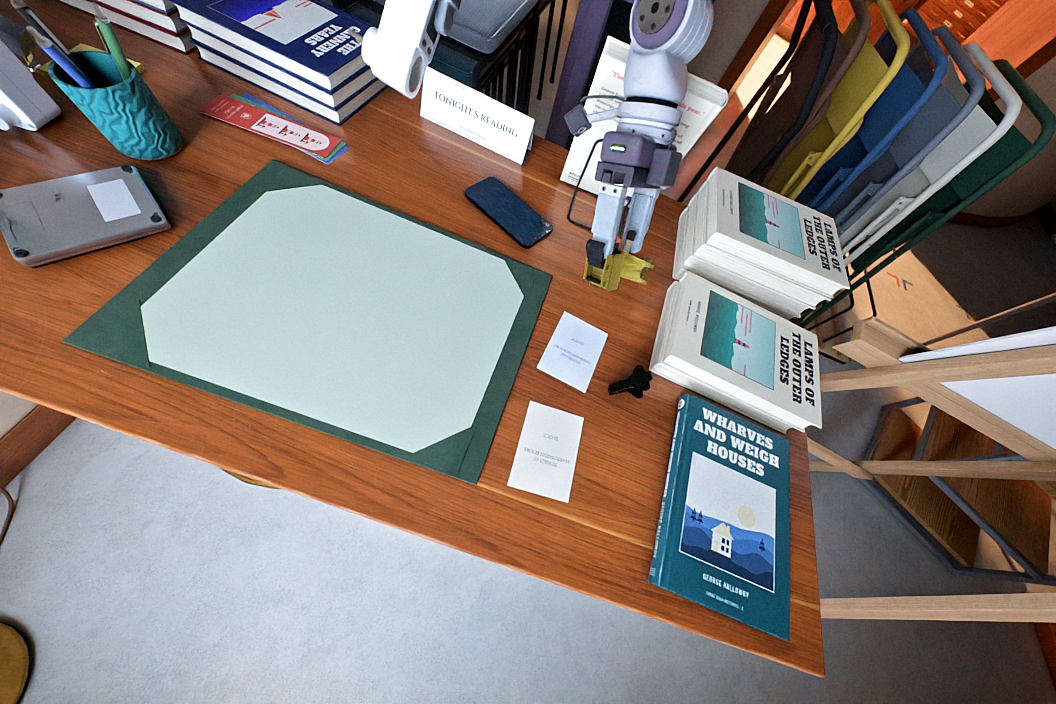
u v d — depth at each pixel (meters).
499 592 0.973
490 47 0.817
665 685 0.980
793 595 0.427
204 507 0.890
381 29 0.371
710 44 2.334
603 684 0.945
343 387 0.394
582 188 0.646
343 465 0.364
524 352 0.472
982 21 4.266
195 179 0.460
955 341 2.084
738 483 0.447
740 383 0.474
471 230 0.542
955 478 1.257
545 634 0.959
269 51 0.505
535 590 0.997
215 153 0.484
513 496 0.394
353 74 0.548
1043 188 2.565
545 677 0.920
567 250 0.576
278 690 0.789
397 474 0.374
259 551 0.881
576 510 0.405
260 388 0.372
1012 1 1.978
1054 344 0.468
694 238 0.579
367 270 0.463
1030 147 0.845
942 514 1.415
